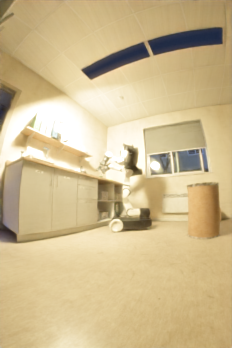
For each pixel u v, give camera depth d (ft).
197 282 1.640
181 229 6.043
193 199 4.668
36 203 4.119
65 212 5.221
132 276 2.180
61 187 5.198
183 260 2.650
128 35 4.210
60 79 6.853
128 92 8.341
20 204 3.590
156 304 1.297
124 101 9.312
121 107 10.034
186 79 6.568
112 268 2.543
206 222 4.108
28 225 3.713
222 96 7.211
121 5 2.685
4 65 4.120
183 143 9.485
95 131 11.263
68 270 2.301
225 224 5.579
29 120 5.921
